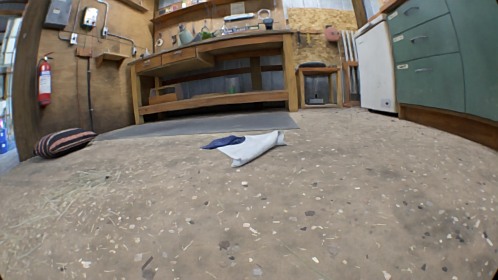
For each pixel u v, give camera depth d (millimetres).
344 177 332
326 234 189
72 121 1200
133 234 199
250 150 500
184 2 2178
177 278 137
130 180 393
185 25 2360
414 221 152
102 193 313
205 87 2762
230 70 2605
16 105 475
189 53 1831
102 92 1618
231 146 655
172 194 326
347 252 151
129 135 1218
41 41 610
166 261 160
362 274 114
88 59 1311
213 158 540
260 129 957
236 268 155
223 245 192
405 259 105
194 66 2258
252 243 194
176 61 1885
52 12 564
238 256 173
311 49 2334
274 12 2162
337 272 128
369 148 484
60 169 461
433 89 547
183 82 2798
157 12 2376
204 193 329
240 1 2183
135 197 309
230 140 676
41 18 485
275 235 204
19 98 502
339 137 658
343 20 2123
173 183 377
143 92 2426
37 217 151
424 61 570
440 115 557
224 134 914
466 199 116
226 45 1774
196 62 2042
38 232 116
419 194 201
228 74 2623
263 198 298
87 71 1334
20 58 407
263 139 569
